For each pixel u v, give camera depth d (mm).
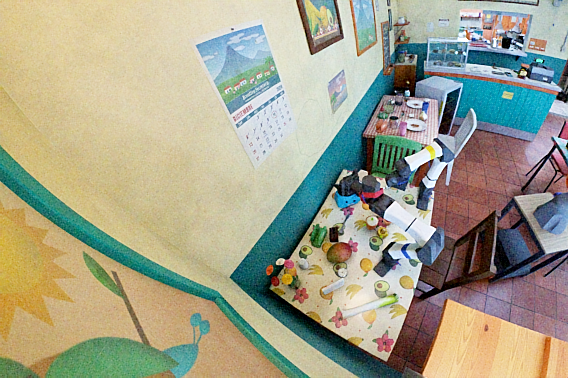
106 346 64
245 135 569
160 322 128
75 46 182
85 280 93
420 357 809
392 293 697
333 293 803
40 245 73
